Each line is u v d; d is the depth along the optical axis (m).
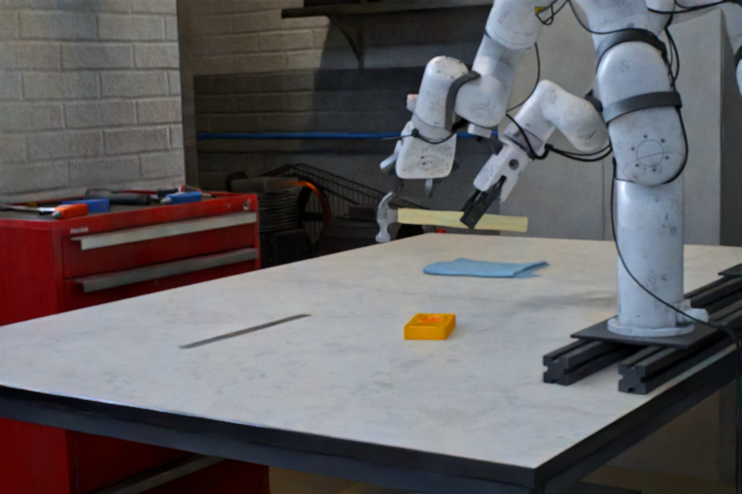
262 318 2.311
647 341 1.782
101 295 2.820
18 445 2.850
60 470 2.777
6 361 2.004
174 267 2.958
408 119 4.478
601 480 3.190
